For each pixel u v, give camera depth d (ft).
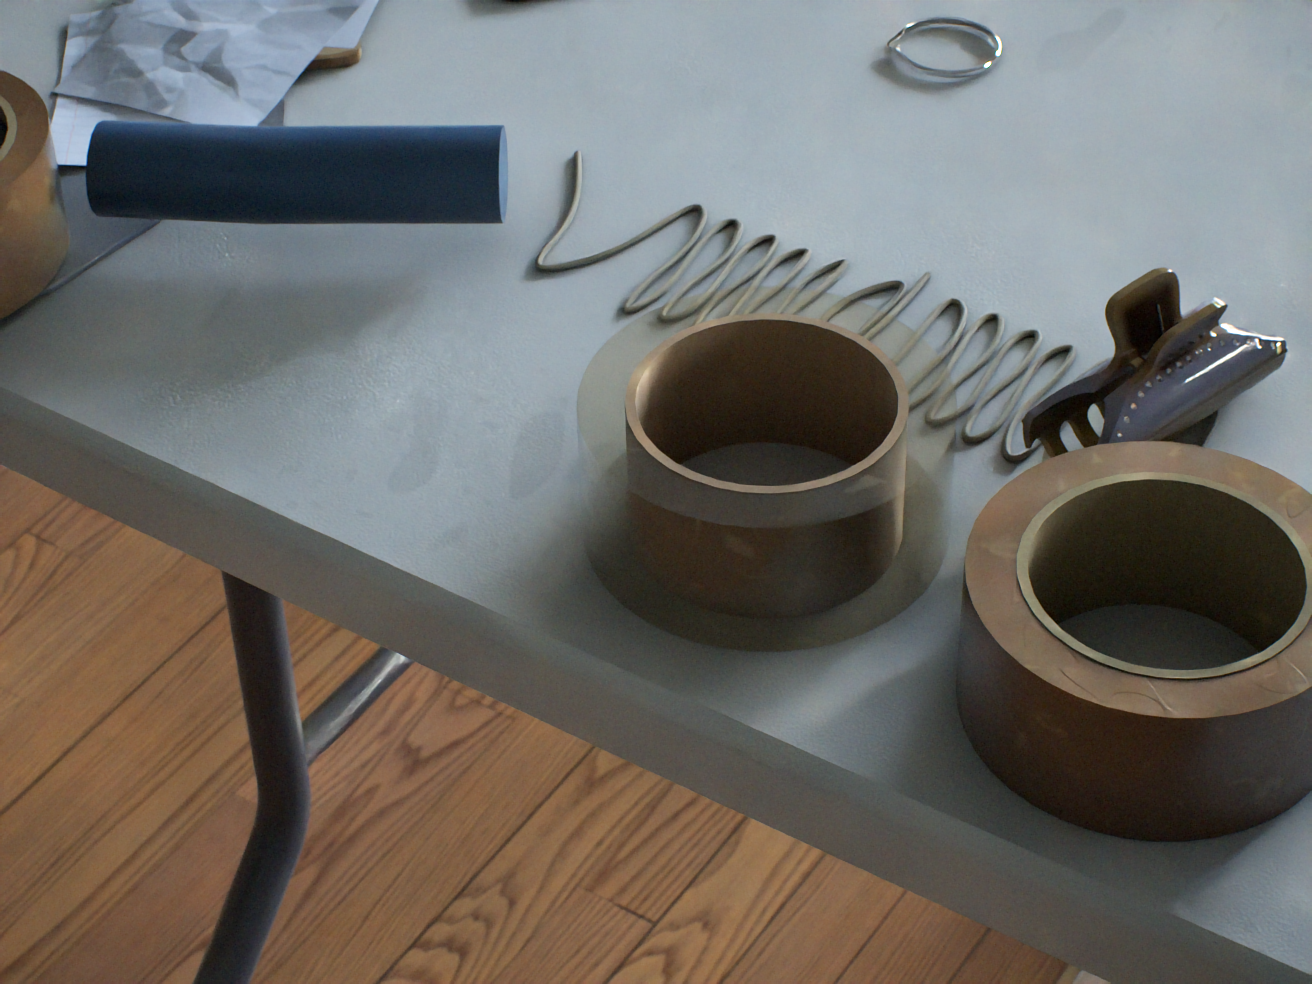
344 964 5.489
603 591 2.720
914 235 3.142
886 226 3.156
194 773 5.888
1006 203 3.184
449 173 3.049
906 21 3.483
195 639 6.194
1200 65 3.394
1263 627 2.608
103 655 6.163
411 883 5.645
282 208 3.077
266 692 4.093
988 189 3.205
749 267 3.105
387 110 3.363
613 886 5.625
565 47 3.457
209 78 3.401
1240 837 2.456
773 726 2.578
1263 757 2.403
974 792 2.508
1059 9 3.497
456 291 3.087
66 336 3.049
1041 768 2.457
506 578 2.737
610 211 3.192
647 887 5.621
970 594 2.475
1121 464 2.600
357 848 5.719
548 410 2.928
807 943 5.499
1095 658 2.408
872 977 5.429
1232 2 3.504
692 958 5.479
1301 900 2.399
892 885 5.605
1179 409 2.787
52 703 6.054
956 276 3.083
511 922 5.561
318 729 4.281
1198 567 2.635
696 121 3.325
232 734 5.972
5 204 2.981
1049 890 2.440
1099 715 2.376
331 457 2.882
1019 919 2.484
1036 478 2.588
